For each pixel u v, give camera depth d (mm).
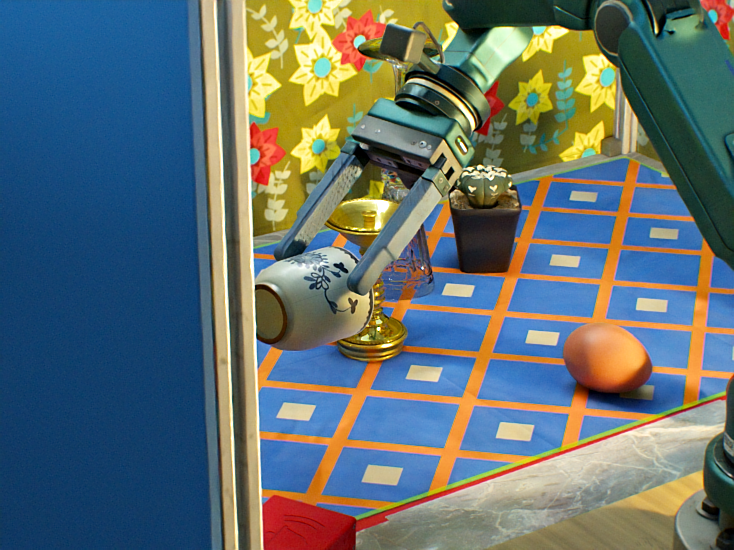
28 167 874
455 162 1385
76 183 829
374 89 1965
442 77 1388
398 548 1376
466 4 1392
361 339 1666
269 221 1946
